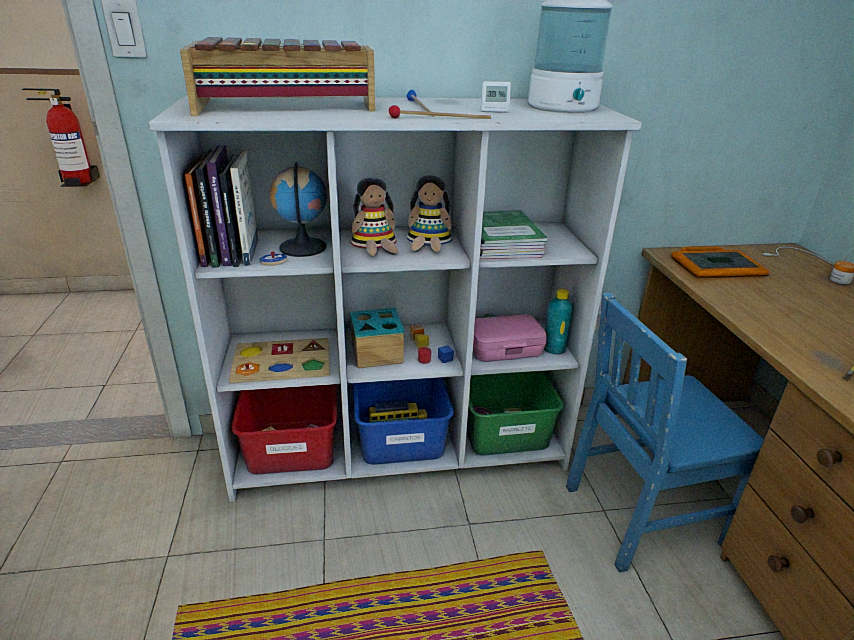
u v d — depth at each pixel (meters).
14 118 2.376
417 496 1.711
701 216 1.805
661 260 1.728
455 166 1.564
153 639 1.318
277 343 1.668
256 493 1.703
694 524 1.651
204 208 1.295
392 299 1.759
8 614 1.361
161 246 1.593
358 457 1.751
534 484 1.766
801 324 1.409
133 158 1.473
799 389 1.228
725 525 1.555
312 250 1.449
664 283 1.855
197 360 1.784
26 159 2.457
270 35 1.385
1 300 2.673
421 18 1.416
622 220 1.770
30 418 1.965
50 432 1.907
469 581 1.467
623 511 1.684
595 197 1.486
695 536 1.614
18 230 2.592
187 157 1.333
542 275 1.798
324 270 1.385
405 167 1.568
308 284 1.693
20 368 2.214
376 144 1.526
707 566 1.530
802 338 1.350
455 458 1.760
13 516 1.607
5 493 1.678
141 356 2.308
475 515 1.655
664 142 1.668
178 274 1.640
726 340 2.012
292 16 1.373
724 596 1.455
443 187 1.488
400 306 1.775
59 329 2.468
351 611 1.388
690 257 1.707
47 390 2.101
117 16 1.307
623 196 1.731
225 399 1.608
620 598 1.441
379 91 1.483
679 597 1.449
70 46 2.283
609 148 1.397
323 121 1.186
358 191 1.455
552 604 1.419
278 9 1.361
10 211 2.548
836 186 1.757
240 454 1.748
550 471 1.816
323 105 1.347
